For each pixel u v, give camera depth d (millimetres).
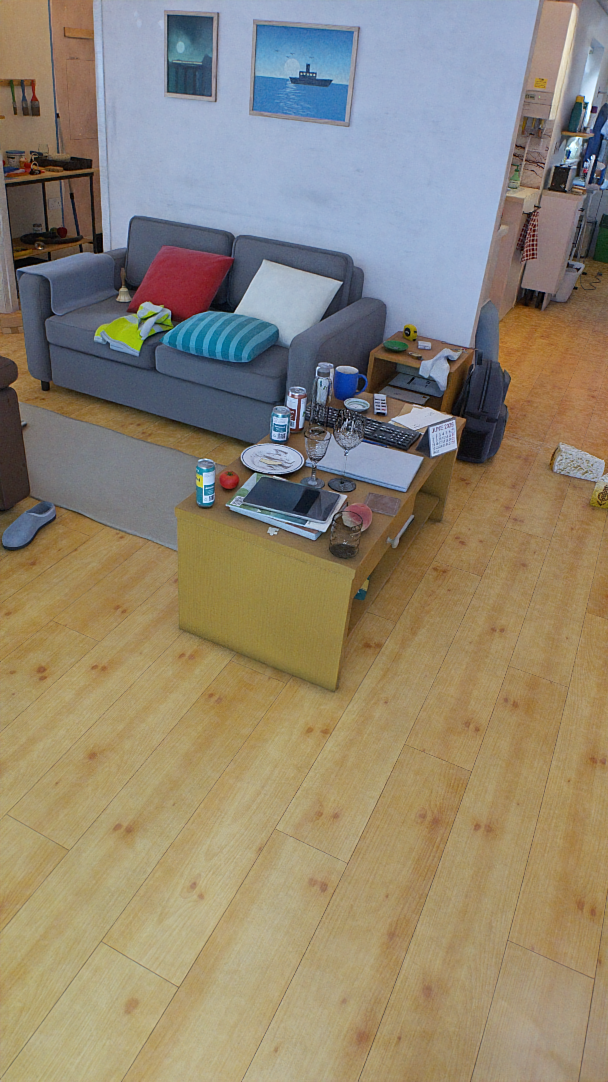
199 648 2174
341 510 2036
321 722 1971
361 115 3138
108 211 3926
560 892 1599
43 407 3487
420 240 3292
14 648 2102
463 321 3385
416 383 3456
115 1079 1220
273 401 3010
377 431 2484
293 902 1533
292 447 2356
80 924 1449
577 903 1578
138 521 2706
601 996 1407
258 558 1949
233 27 3185
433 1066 1281
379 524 2006
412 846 1672
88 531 2638
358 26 2954
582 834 1733
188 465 3102
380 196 3274
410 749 1917
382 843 1673
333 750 1893
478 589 2547
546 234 5544
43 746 1818
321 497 2034
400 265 3388
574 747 1967
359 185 3291
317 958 1436
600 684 2188
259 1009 1343
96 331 3239
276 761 1847
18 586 2340
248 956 1427
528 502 3108
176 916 1484
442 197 3159
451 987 1406
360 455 2304
